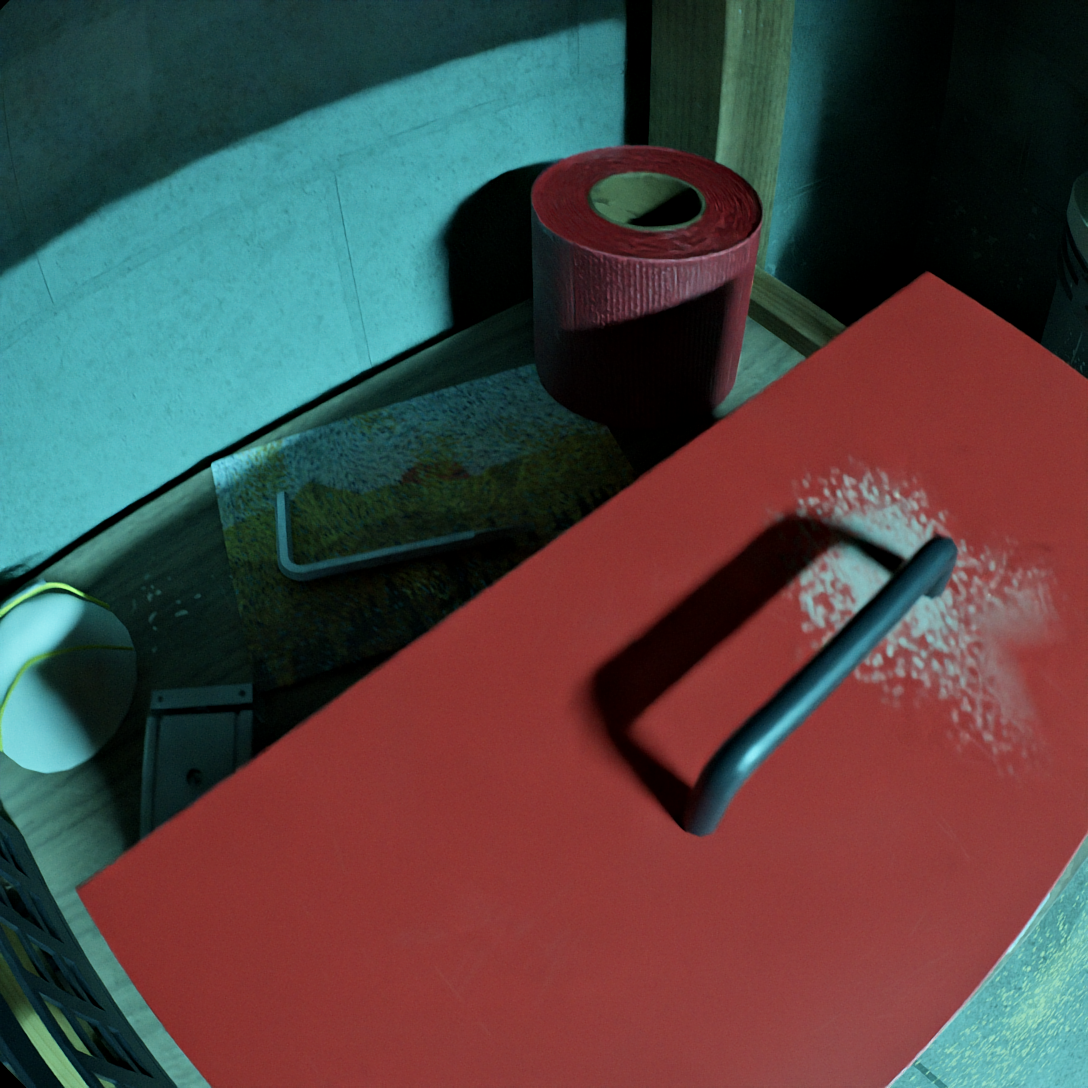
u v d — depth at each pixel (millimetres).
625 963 230
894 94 873
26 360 471
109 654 480
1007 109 870
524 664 289
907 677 283
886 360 377
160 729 451
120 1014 358
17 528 540
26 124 361
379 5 472
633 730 275
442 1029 218
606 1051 214
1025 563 310
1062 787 255
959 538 318
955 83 912
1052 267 957
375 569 539
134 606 525
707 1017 220
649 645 293
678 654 291
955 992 217
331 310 621
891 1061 205
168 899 238
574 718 278
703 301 529
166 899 238
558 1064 212
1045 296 993
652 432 607
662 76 605
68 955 352
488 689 284
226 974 224
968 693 279
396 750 271
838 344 383
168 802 421
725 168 572
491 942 235
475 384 634
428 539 552
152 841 249
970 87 896
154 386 558
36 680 438
